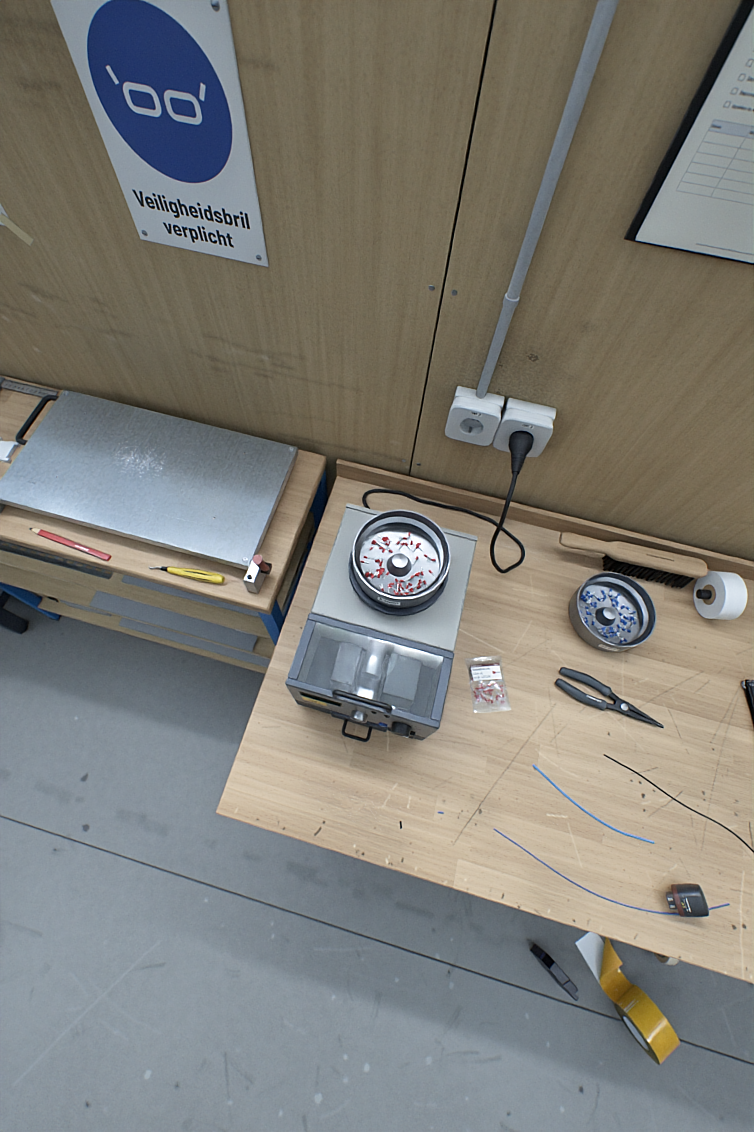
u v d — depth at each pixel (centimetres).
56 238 79.5
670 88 46.0
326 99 53.8
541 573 103.7
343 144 57.1
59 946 143.4
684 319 64.2
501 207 58.5
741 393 71.1
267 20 49.4
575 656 96.6
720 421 76.2
